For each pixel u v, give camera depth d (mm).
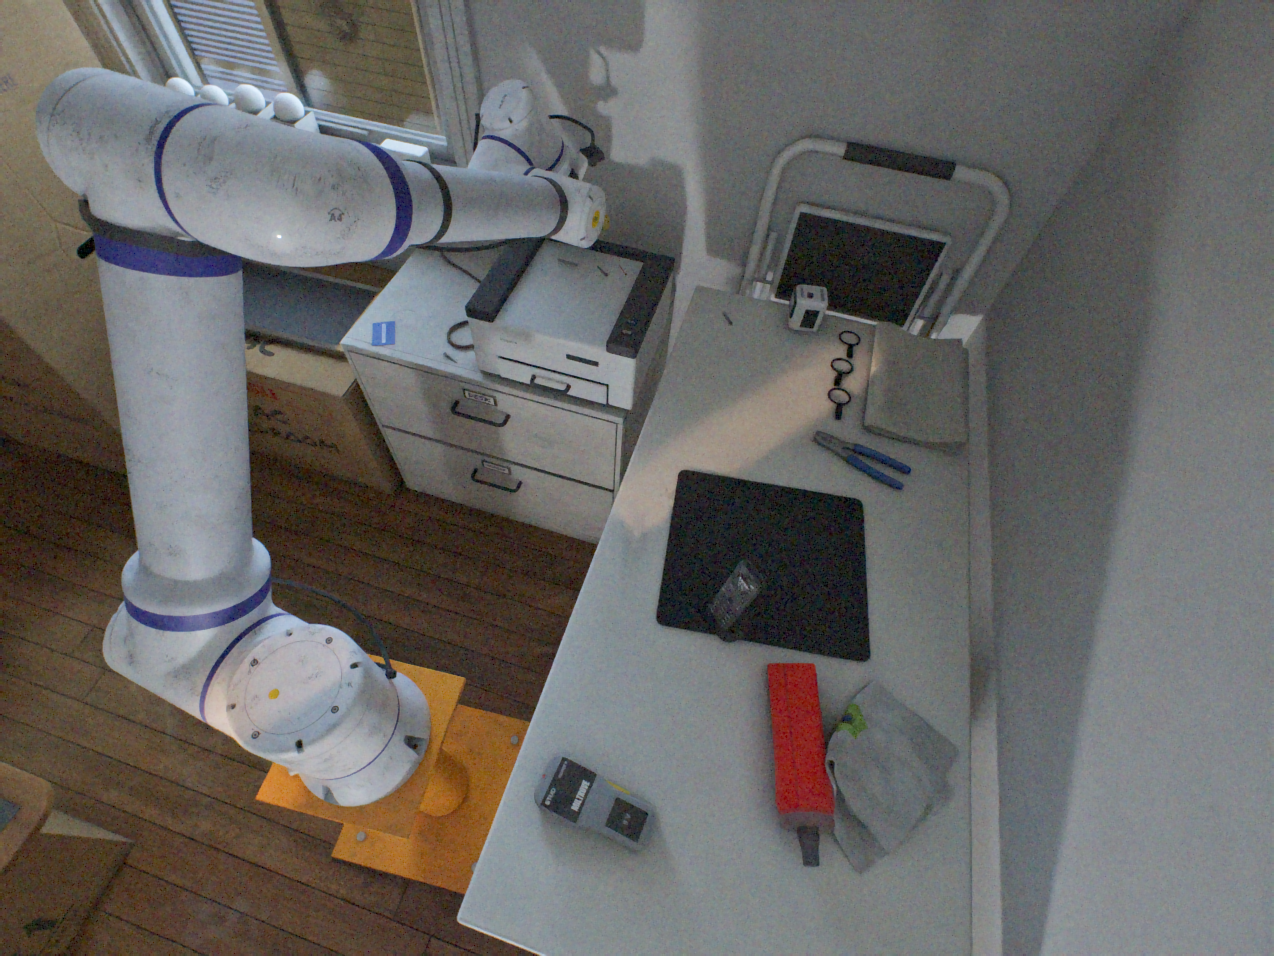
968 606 989
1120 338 854
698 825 802
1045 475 948
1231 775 523
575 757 841
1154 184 876
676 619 952
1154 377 762
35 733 1501
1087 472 844
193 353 619
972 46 1021
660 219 1449
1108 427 825
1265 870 475
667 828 799
